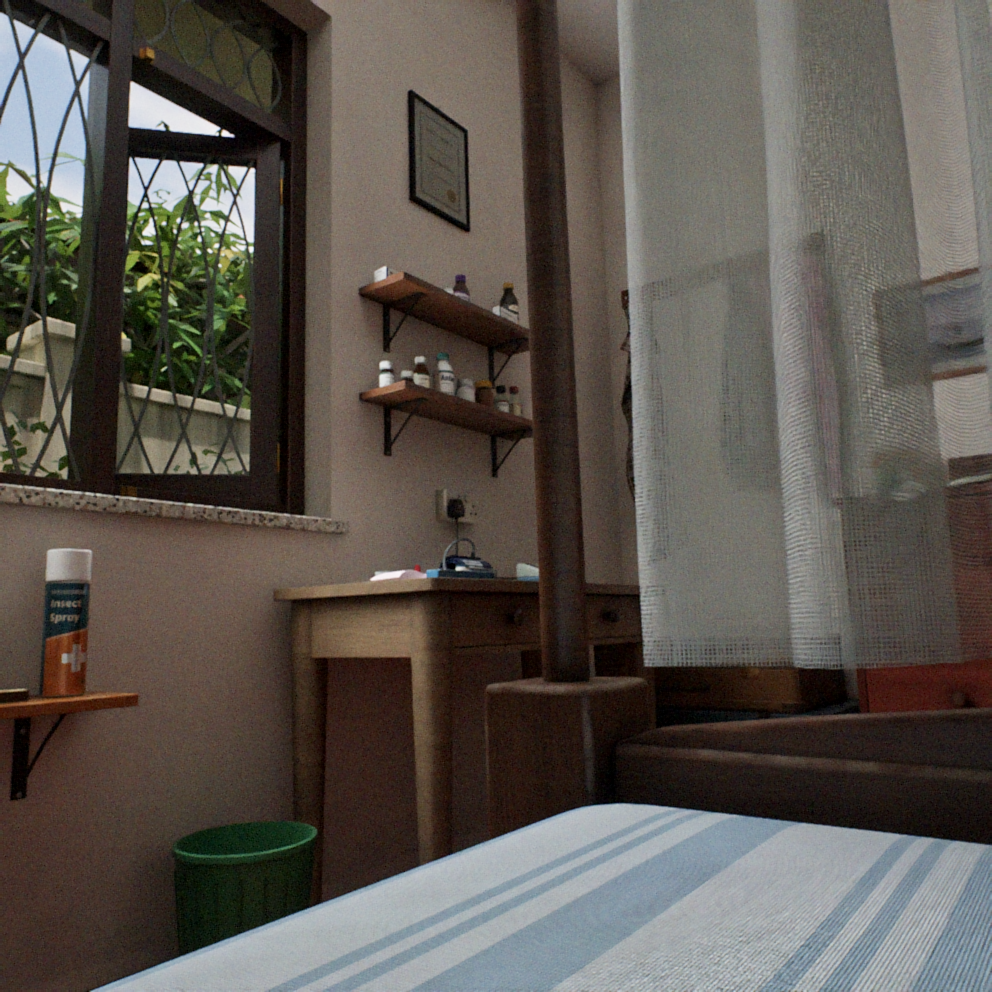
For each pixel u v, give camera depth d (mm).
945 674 1962
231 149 2071
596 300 3159
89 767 1427
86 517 1477
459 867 274
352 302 2089
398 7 2393
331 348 2011
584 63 3250
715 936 209
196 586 1636
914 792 340
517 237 2759
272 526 1769
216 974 194
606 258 3253
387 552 2079
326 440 1984
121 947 1433
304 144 2154
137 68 1823
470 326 2353
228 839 1554
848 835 298
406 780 2033
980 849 277
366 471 2055
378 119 2259
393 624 1565
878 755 354
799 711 2095
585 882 252
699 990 180
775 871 258
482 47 2730
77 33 1711
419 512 2194
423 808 1469
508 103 2819
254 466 1953
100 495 1472
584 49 3170
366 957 200
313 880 1645
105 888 1423
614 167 3278
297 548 1851
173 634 1584
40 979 1324
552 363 484
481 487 2427
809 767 366
